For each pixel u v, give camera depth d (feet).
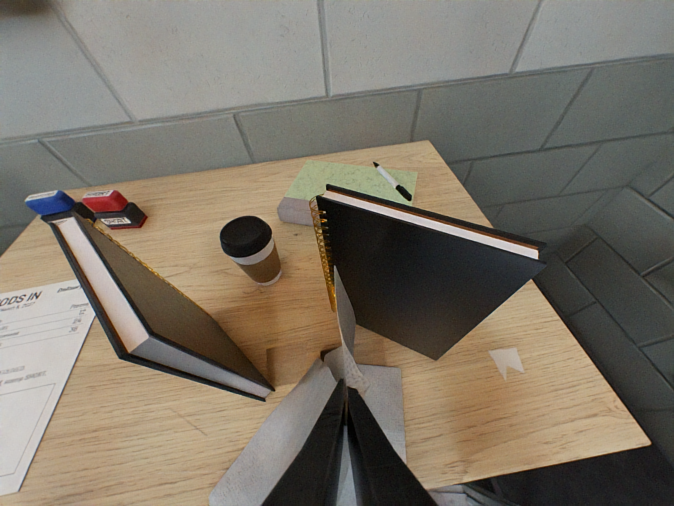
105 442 0.870
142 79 1.428
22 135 1.562
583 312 3.619
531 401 0.868
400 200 1.380
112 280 0.453
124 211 1.443
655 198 2.642
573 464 2.423
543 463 0.767
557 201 2.916
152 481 0.798
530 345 0.981
